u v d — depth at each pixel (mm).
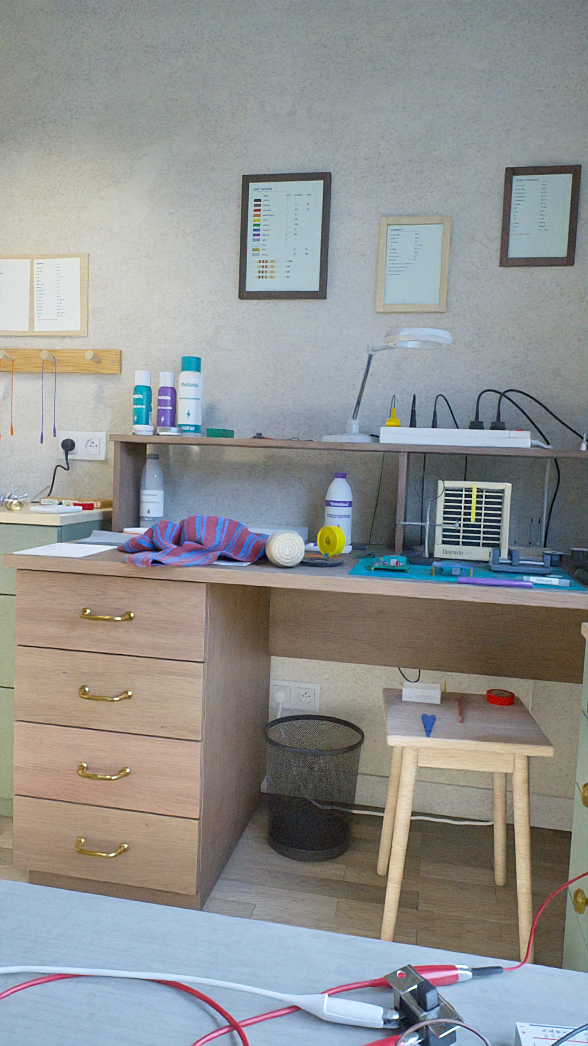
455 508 1703
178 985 299
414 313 2002
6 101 2183
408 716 1543
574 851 1241
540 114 1907
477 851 1878
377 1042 266
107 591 1499
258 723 1982
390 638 1985
